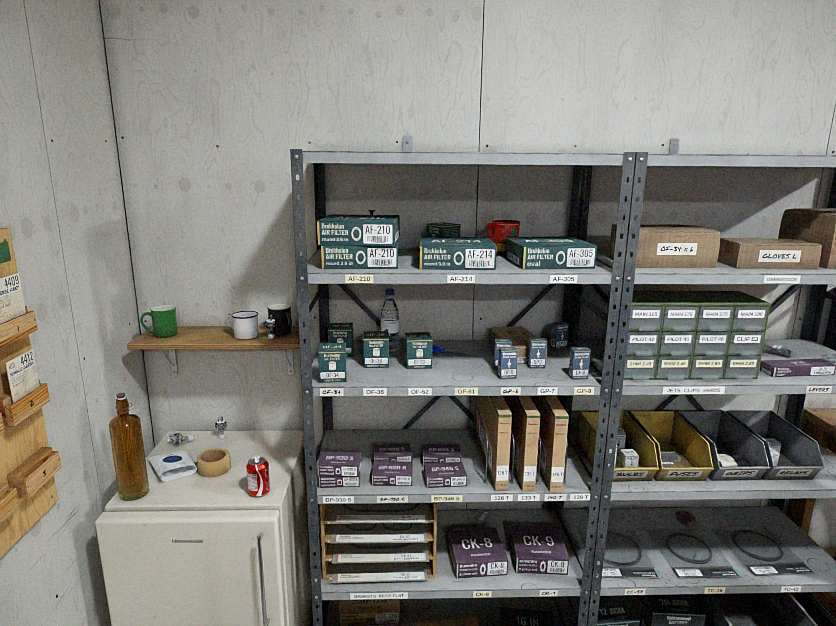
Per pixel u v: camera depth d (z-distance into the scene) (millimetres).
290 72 1876
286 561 1781
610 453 1761
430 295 2088
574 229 2025
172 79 1871
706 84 1927
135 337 2052
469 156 1519
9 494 1304
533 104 1926
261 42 1850
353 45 1861
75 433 1673
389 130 1933
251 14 1828
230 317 2086
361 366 1841
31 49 1474
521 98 1920
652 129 1959
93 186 1771
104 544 1647
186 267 2033
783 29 1889
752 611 2267
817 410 2233
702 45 1894
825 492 1825
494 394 1700
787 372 1779
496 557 1942
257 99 1895
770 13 1875
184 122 1906
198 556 1667
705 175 2006
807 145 1990
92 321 1765
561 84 1912
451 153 1515
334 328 1909
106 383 1849
